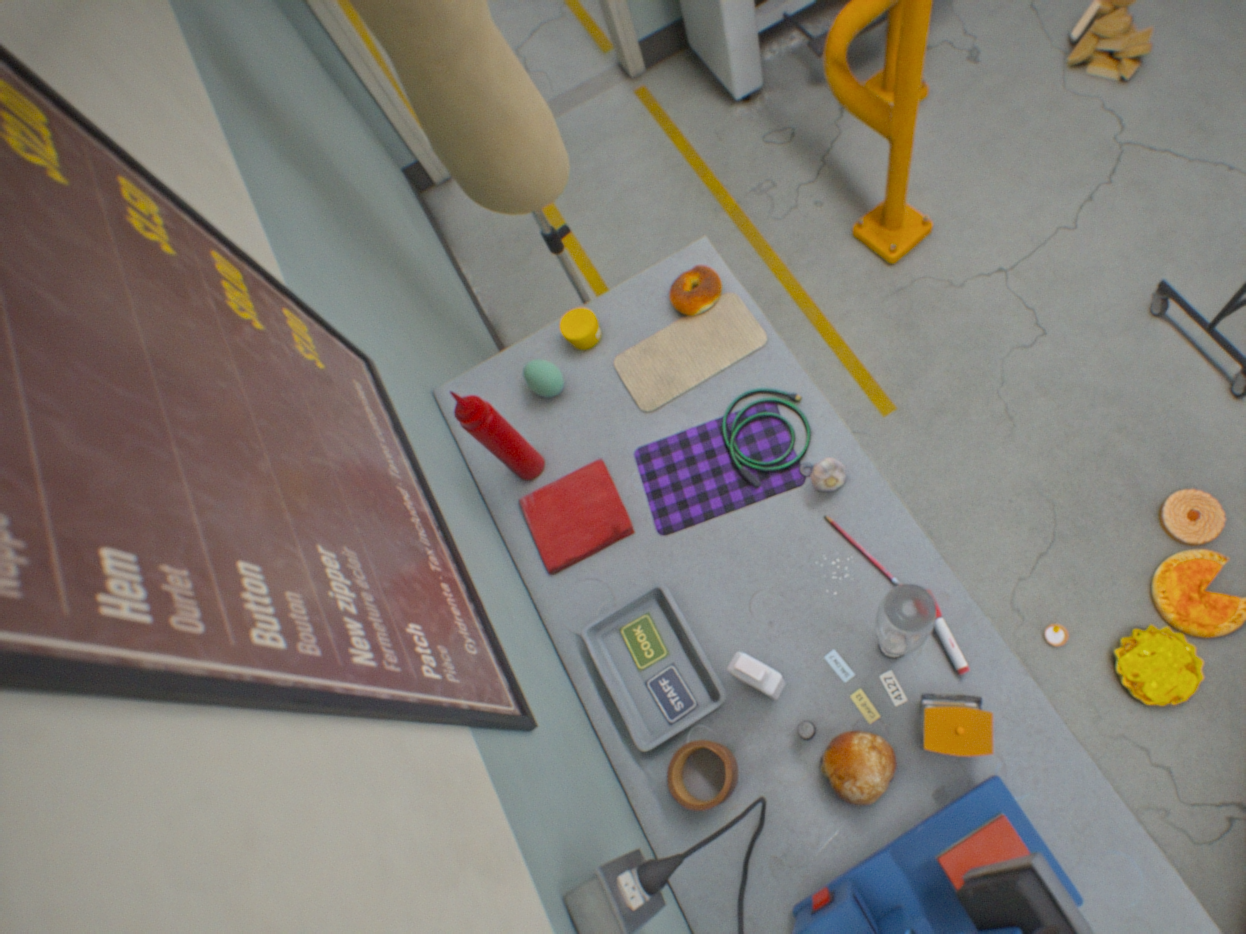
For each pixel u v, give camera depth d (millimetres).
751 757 817
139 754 281
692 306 1003
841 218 2189
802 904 726
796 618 864
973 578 1773
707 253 1063
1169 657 1622
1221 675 1631
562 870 568
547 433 993
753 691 842
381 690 461
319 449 576
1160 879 730
